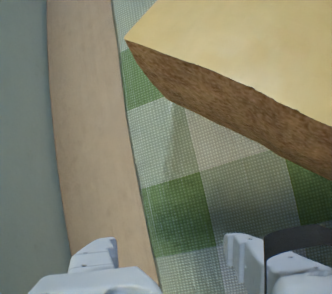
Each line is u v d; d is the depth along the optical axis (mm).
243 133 137
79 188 189
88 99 193
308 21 98
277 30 99
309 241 55
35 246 167
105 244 101
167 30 109
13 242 154
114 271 53
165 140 167
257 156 146
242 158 149
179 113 165
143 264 166
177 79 116
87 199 185
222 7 109
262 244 93
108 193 180
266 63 94
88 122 191
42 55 213
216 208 151
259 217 143
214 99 113
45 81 211
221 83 100
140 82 177
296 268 73
